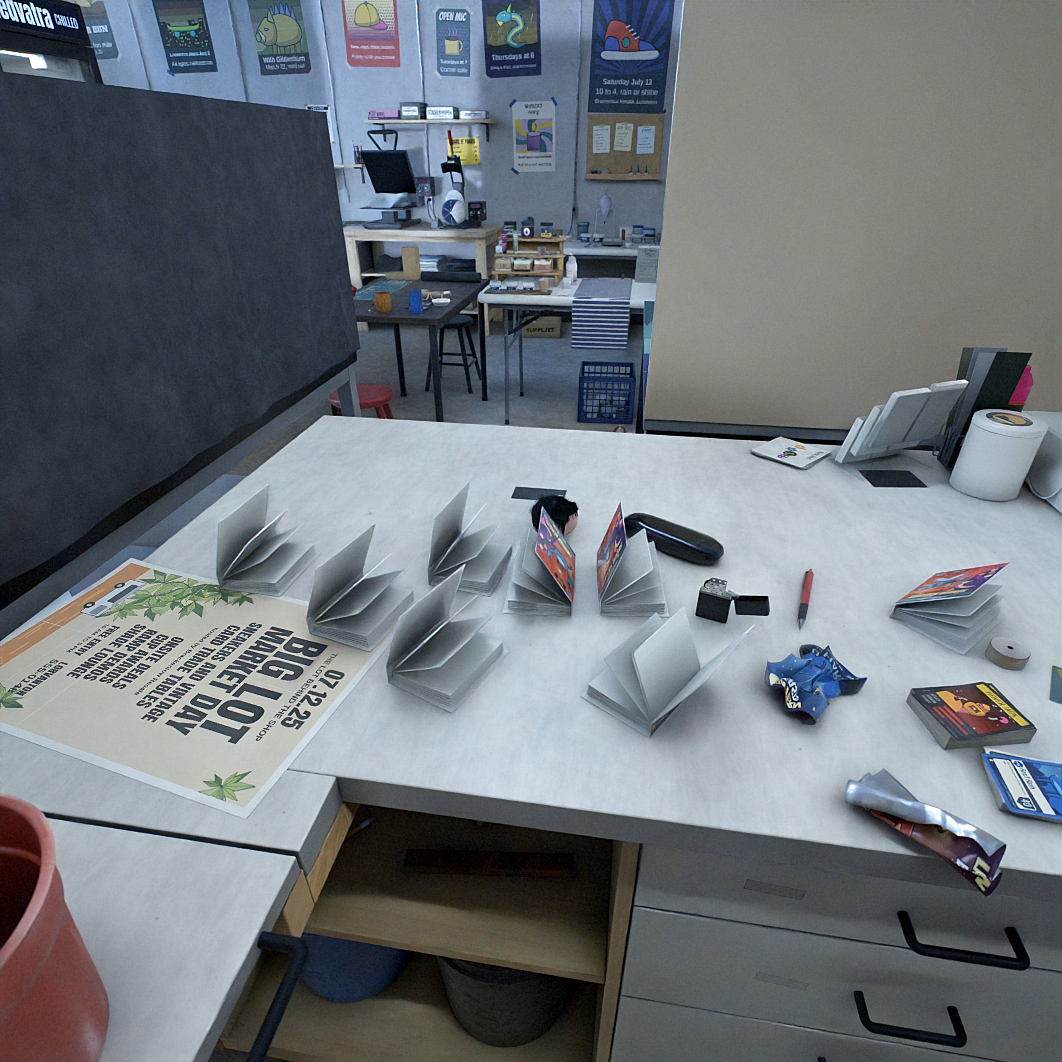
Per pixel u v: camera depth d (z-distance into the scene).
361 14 5.107
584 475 1.126
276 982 1.137
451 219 5.289
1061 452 1.013
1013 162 1.056
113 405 0.994
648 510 1.016
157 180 1.038
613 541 0.796
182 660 0.713
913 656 0.722
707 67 1.050
